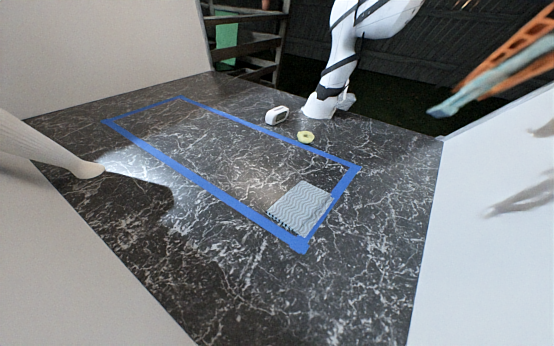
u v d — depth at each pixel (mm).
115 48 595
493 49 2328
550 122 313
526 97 400
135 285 255
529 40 112
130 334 180
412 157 512
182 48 758
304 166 464
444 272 265
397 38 2747
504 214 259
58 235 248
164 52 716
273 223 347
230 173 434
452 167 440
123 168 428
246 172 439
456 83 2794
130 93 712
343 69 463
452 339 202
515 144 338
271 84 2257
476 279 227
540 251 199
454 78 2760
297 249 314
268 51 4110
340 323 247
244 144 517
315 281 281
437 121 2130
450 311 223
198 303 254
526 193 256
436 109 144
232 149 498
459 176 396
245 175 432
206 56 870
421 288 275
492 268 222
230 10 1738
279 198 389
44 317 145
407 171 470
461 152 457
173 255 297
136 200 368
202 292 264
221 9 1638
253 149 503
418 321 244
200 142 513
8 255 174
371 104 2373
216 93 751
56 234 247
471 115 2227
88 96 632
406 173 464
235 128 573
